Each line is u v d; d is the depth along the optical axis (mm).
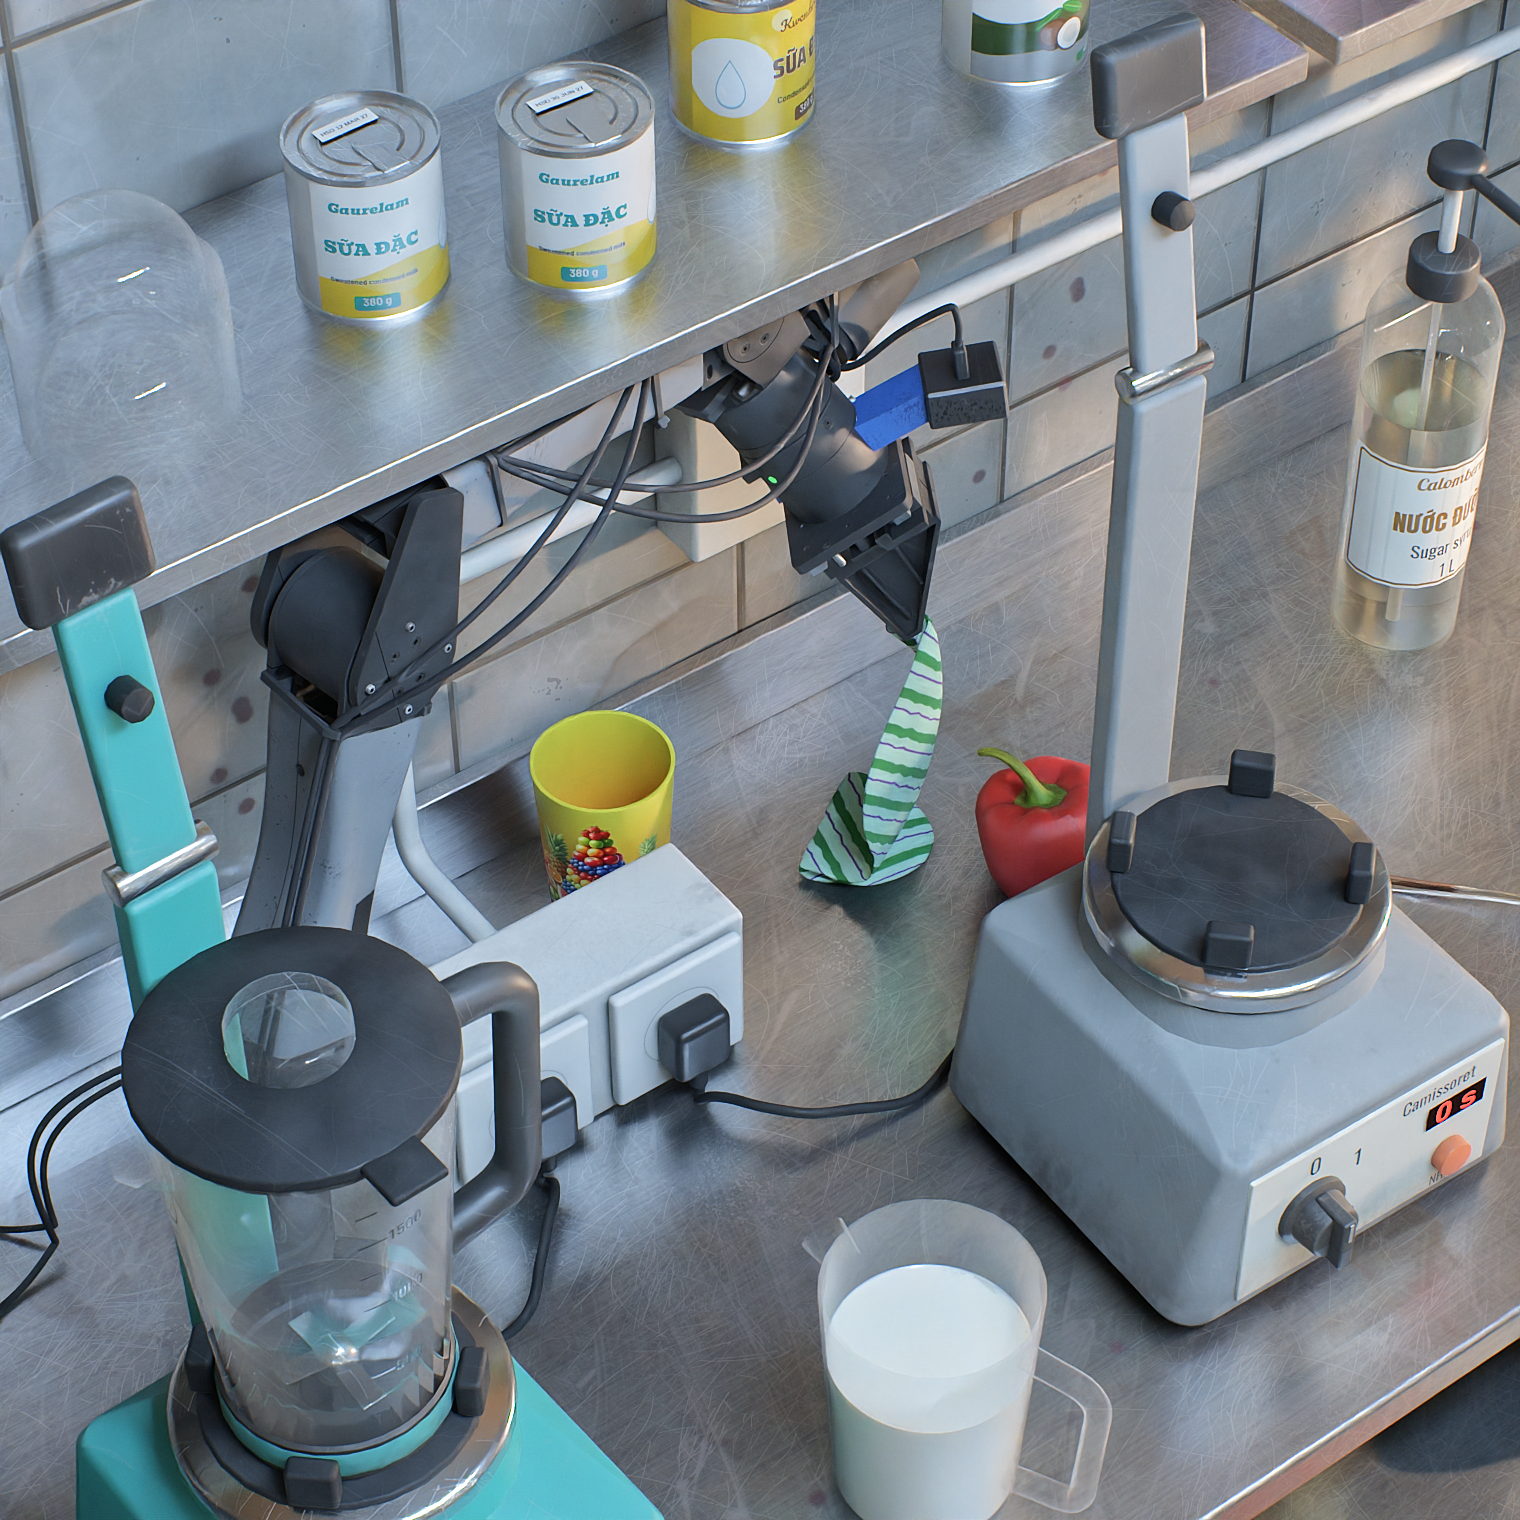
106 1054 2089
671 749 2085
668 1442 1905
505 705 2148
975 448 2278
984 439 2278
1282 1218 1903
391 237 1692
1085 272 2244
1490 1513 2322
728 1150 2043
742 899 2177
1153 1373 1934
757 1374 1935
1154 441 1807
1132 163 1713
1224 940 1864
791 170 1808
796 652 2262
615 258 1729
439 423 1672
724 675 2232
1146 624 1894
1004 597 2362
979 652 2326
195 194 1789
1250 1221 1887
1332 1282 1976
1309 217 2350
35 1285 1977
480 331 1719
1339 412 2472
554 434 1794
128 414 1678
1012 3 1822
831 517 1978
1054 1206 2014
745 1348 1947
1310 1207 1898
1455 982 1941
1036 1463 1895
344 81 1805
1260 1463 1893
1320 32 1901
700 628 2216
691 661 2218
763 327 1872
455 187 1799
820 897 2178
